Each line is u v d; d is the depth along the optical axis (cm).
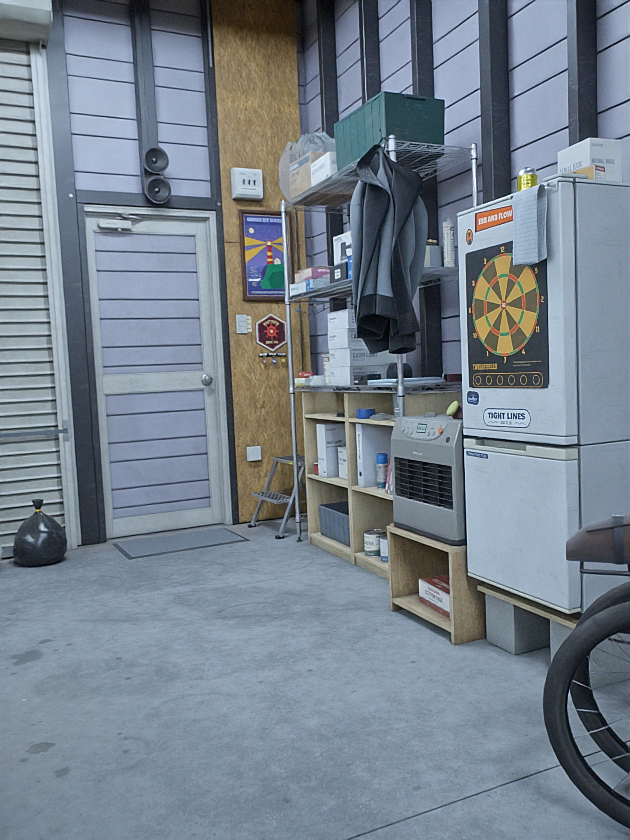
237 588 338.5
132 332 453.2
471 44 338.6
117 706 222.9
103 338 446.0
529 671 234.4
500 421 234.1
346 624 284.6
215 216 465.7
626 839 151.6
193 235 465.6
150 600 326.5
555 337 209.6
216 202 464.2
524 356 221.5
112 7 441.5
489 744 191.0
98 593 340.9
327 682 232.9
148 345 457.9
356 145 336.6
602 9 268.8
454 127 352.5
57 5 417.4
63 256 427.1
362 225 298.5
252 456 478.6
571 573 212.9
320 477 399.3
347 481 380.9
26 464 420.7
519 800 166.3
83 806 171.8
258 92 471.3
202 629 286.4
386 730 200.6
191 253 467.5
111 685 238.3
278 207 481.0
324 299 493.2
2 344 412.5
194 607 313.8
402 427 287.0
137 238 451.6
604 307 213.1
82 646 274.2
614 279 214.2
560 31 287.7
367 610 299.8
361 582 339.0
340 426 398.1
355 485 366.9
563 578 213.8
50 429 423.5
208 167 471.1
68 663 258.5
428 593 282.5
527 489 225.0
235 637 276.1
